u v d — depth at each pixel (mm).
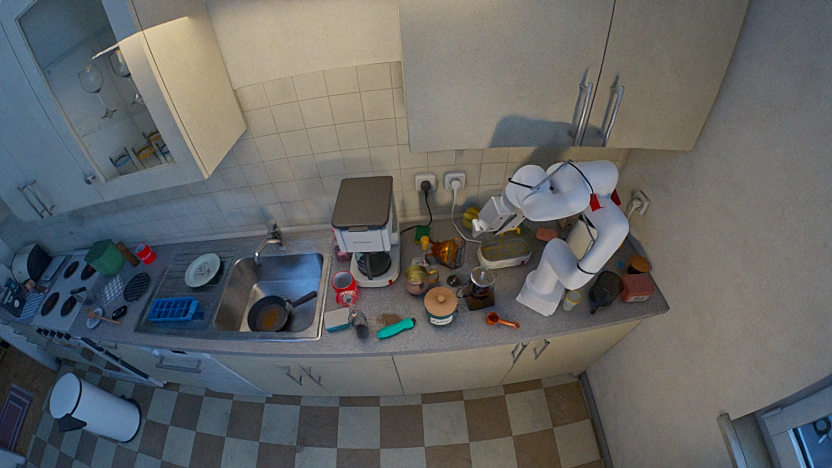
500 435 1408
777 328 438
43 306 1039
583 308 956
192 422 1467
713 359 662
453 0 463
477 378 1335
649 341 1010
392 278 1080
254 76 833
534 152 1095
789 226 414
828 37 197
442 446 1399
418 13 481
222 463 1306
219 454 1343
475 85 593
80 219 1173
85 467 1086
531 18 482
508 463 1294
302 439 1444
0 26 251
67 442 1171
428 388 1411
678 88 559
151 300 1085
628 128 659
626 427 1087
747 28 409
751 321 531
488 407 1529
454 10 477
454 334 942
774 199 456
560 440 1335
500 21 491
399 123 995
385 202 921
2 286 1061
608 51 517
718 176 648
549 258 826
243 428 1472
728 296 627
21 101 415
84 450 1171
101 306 1062
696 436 664
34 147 528
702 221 735
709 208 700
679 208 840
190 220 1256
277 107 915
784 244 431
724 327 633
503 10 474
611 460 1149
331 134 1010
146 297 1100
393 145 1058
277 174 1115
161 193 1122
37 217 732
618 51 514
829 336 278
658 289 963
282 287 1324
